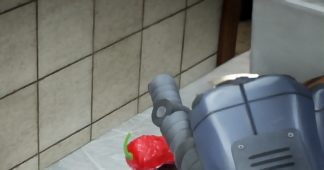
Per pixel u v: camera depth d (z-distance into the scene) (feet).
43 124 5.189
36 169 5.302
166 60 5.994
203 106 1.488
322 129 1.415
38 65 4.949
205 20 6.201
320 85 1.478
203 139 1.463
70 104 5.324
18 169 5.164
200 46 6.282
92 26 5.204
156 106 1.644
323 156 1.378
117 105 5.730
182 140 1.565
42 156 5.300
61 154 5.446
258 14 2.712
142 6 5.530
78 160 2.414
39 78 4.999
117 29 5.413
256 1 2.696
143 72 5.825
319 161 1.362
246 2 10.693
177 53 6.072
